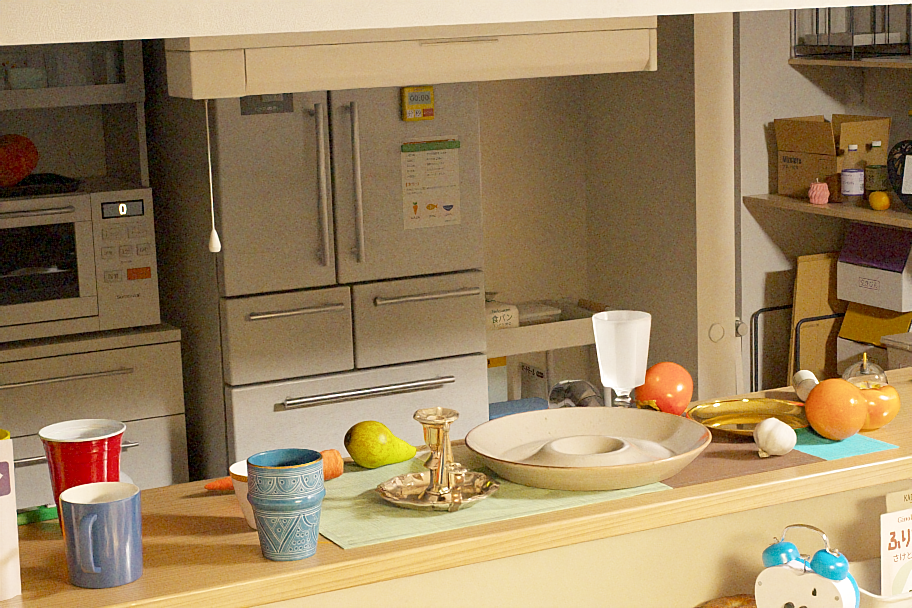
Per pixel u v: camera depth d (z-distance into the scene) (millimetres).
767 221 6601
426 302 4245
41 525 2049
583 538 2011
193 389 4300
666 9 2256
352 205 4123
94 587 1821
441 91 4185
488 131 5045
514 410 4837
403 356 4237
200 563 1892
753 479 2133
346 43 2419
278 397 4107
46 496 4118
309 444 4159
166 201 4326
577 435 2256
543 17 2179
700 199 4725
